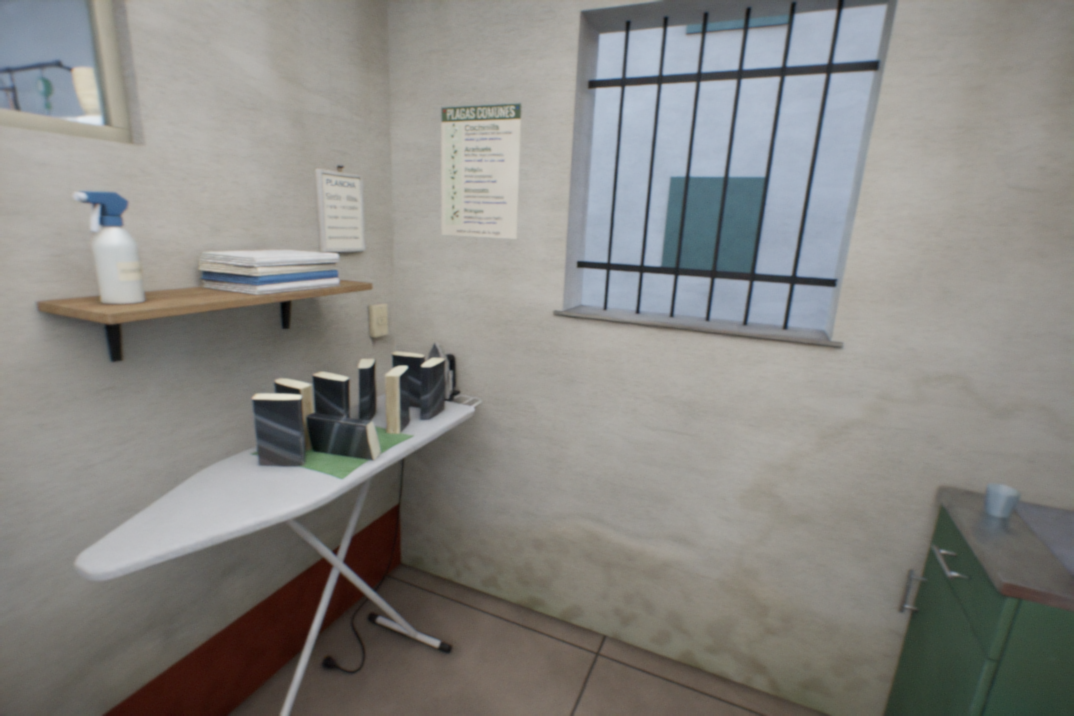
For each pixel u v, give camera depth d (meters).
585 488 1.871
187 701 1.461
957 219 1.280
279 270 1.272
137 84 1.136
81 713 1.215
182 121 1.231
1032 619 1.007
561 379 1.815
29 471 1.060
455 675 1.770
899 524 1.481
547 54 1.593
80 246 1.084
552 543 1.982
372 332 1.921
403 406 1.543
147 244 1.200
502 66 1.658
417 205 1.898
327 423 1.328
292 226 1.554
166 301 1.088
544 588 2.044
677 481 1.724
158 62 1.167
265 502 1.134
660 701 1.707
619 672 1.811
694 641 1.828
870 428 1.458
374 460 1.354
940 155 1.267
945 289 1.320
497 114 1.698
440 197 1.852
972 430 1.362
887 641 1.564
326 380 1.440
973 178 1.251
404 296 2.011
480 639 1.928
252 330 1.482
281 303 1.551
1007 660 1.040
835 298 1.491
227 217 1.366
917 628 1.436
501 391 1.926
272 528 1.649
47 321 1.052
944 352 1.350
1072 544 1.146
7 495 1.033
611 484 1.825
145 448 1.261
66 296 1.074
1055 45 1.146
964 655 1.151
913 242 1.326
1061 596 0.980
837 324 1.435
